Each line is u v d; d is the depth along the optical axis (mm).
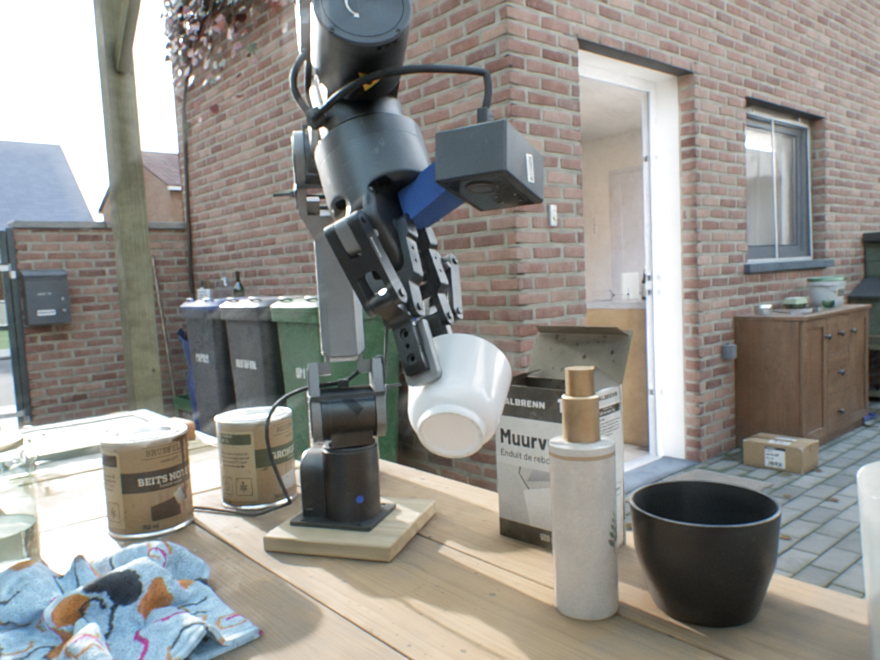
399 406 3592
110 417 1847
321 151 452
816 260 4774
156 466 810
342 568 700
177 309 5554
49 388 4975
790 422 3913
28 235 4857
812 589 607
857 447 4055
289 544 742
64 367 5034
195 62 4879
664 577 555
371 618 594
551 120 2986
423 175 437
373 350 3180
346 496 765
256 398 3575
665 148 3900
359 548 716
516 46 2829
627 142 6853
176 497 829
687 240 3851
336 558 726
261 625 592
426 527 802
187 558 666
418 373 414
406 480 990
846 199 5203
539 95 2931
